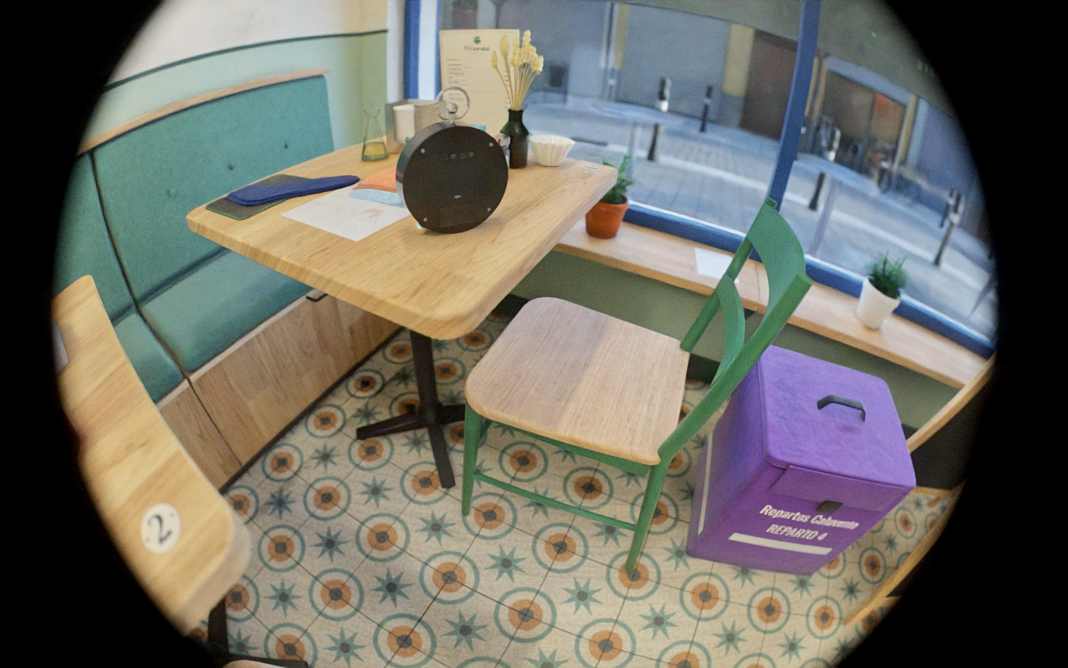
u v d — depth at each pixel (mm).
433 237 549
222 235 549
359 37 1295
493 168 534
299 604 682
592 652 673
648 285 1338
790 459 610
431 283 453
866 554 770
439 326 409
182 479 212
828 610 659
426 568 827
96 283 633
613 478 1079
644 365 796
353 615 694
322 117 1238
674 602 768
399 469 1055
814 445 632
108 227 666
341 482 993
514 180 778
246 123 974
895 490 523
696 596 775
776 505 667
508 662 650
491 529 933
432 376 1060
